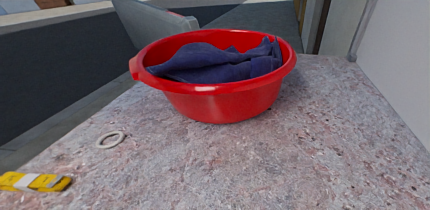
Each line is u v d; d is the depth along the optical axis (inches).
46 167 11.48
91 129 14.30
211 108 12.98
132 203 9.98
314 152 13.49
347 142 14.48
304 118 16.67
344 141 14.55
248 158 12.77
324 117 16.93
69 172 11.28
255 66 14.82
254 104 14.23
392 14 20.03
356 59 28.40
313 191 11.03
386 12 21.21
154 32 42.97
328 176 11.91
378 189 11.34
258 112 15.57
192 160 12.41
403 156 13.58
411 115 16.09
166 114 16.20
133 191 10.51
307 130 15.39
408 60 17.00
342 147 14.02
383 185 11.58
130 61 13.14
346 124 16.26
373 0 23.66
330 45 53.97
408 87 16.72
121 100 17.57
